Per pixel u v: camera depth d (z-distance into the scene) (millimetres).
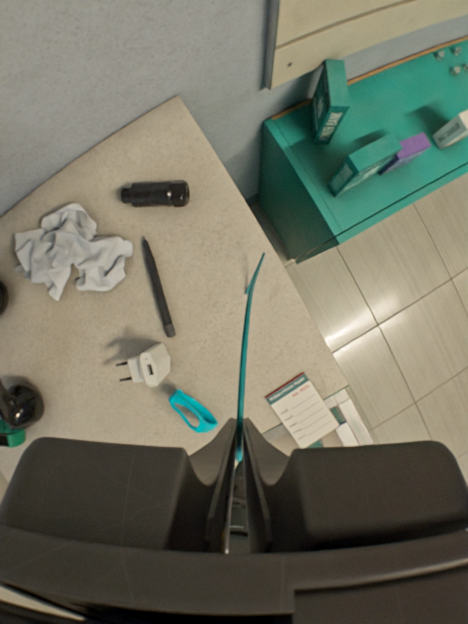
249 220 429
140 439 454
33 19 199
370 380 1405
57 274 416
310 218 746
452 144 632
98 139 421
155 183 399
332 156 641
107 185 427
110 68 308
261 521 62
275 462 85
